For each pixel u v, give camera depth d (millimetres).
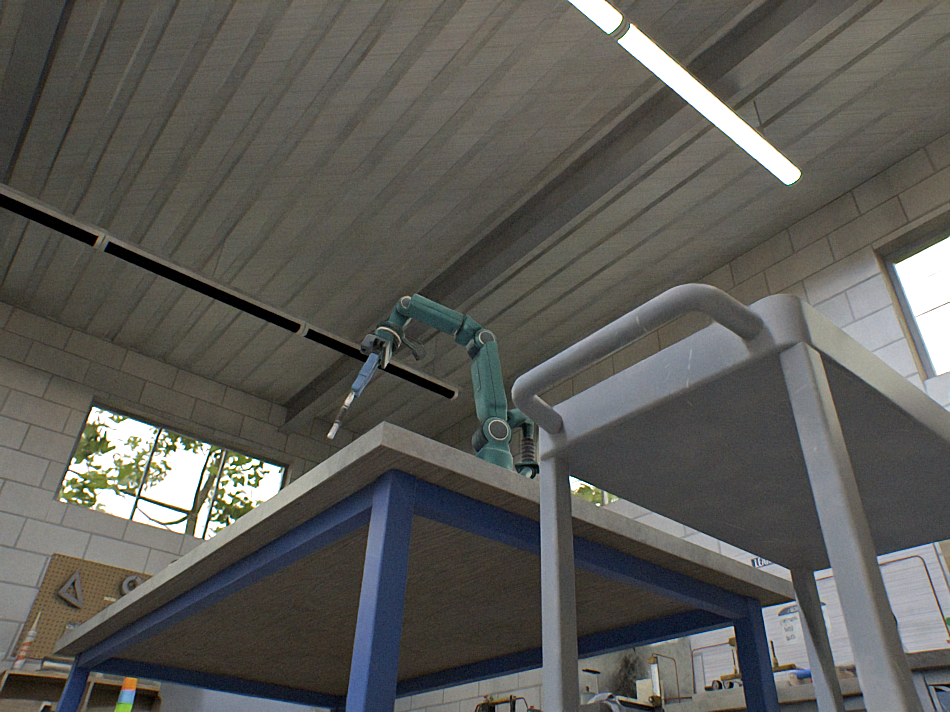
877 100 3620
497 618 1692
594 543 1273
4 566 4521
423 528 1257
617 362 5051
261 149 4002
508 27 3371
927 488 1072
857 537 668
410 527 1038
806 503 1129
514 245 4177
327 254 4708
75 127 3923
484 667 2019
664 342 4767
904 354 3469
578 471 1070
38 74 3366
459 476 1084
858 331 3708
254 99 3740
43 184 4293
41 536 4712
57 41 3498
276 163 4107
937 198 3653
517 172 4065
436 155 3988
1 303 5193
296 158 4043
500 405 1548
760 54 3162
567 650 894
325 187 4209
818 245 4115
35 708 4301
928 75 3499
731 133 3259
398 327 1607
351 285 4920
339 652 2022
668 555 1318
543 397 5565
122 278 4947
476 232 4493
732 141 3879
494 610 1640
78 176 4230
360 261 4752
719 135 3823
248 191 4288
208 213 4416
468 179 4118
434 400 6164
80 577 4733
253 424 6020
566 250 4565
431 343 5443
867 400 882
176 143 3989
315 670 2226
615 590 1492
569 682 874
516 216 4327
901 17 3293
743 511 1162
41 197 4355
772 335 812
